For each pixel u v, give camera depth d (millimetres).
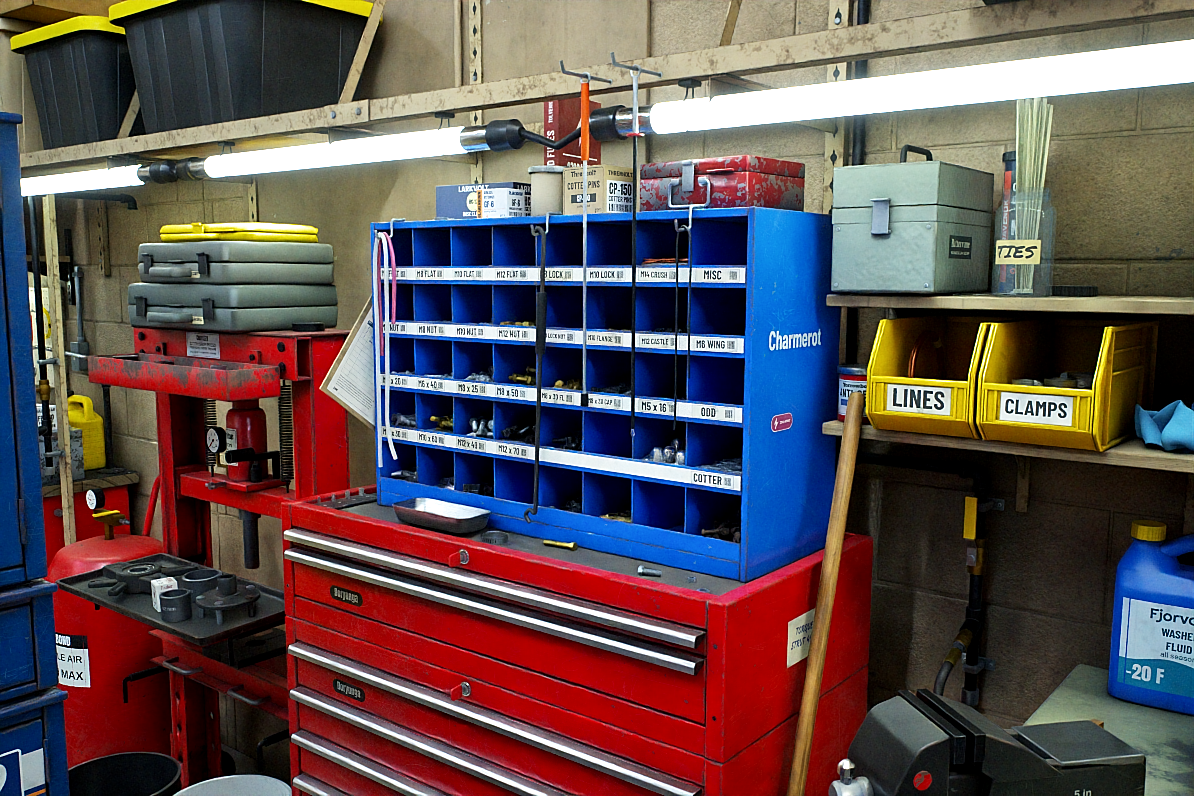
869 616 1863
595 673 1629
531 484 2007
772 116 1550
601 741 1634
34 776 1192
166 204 3449
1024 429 1476
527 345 1964
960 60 1811
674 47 2168
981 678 1898
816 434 1748
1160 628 1563
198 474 2685
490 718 1762
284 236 2391
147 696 2984
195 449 2779
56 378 3321
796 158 2025
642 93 2211
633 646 1550
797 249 1640
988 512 1860
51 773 1208
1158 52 1226
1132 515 1714
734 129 2100
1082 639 1781
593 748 1650
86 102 2829
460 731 1840
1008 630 1858
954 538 1903
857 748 1181
